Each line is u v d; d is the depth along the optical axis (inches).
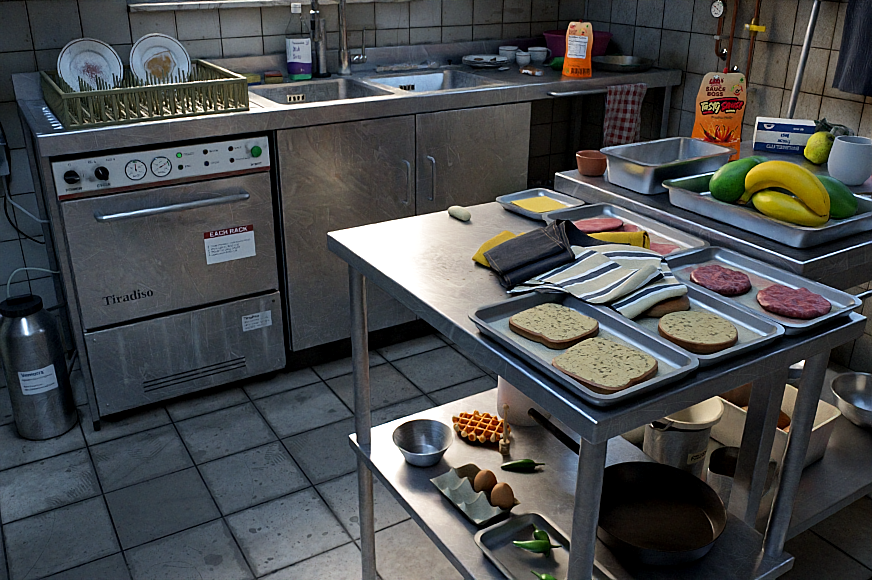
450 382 102.68
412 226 56.92
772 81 107.44
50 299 105.71
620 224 55.11
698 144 64.76
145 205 84.83
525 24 130.70
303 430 92.27
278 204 93.60
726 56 112.76
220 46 106.02
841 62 94.14
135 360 90.43
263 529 76.41
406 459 58.92
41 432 89.31
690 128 121.56
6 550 73.11
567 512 54.15
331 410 96.31
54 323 87.56
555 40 125.73
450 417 65.13
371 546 65.75
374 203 99.40
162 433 91.42
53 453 87.51
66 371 90.52
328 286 100.08
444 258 51.10
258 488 82.25
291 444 89.64
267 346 99.05
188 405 97.09
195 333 93.24
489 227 56.81
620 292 42.77
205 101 85.01
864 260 50.18
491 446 61.36
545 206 60.25
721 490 59.58
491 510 53.22
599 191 60.65
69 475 83.87
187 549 73.70
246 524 77.05
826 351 44.02
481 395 68.36
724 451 62.49
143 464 85.86
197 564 71.90
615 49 131.78
